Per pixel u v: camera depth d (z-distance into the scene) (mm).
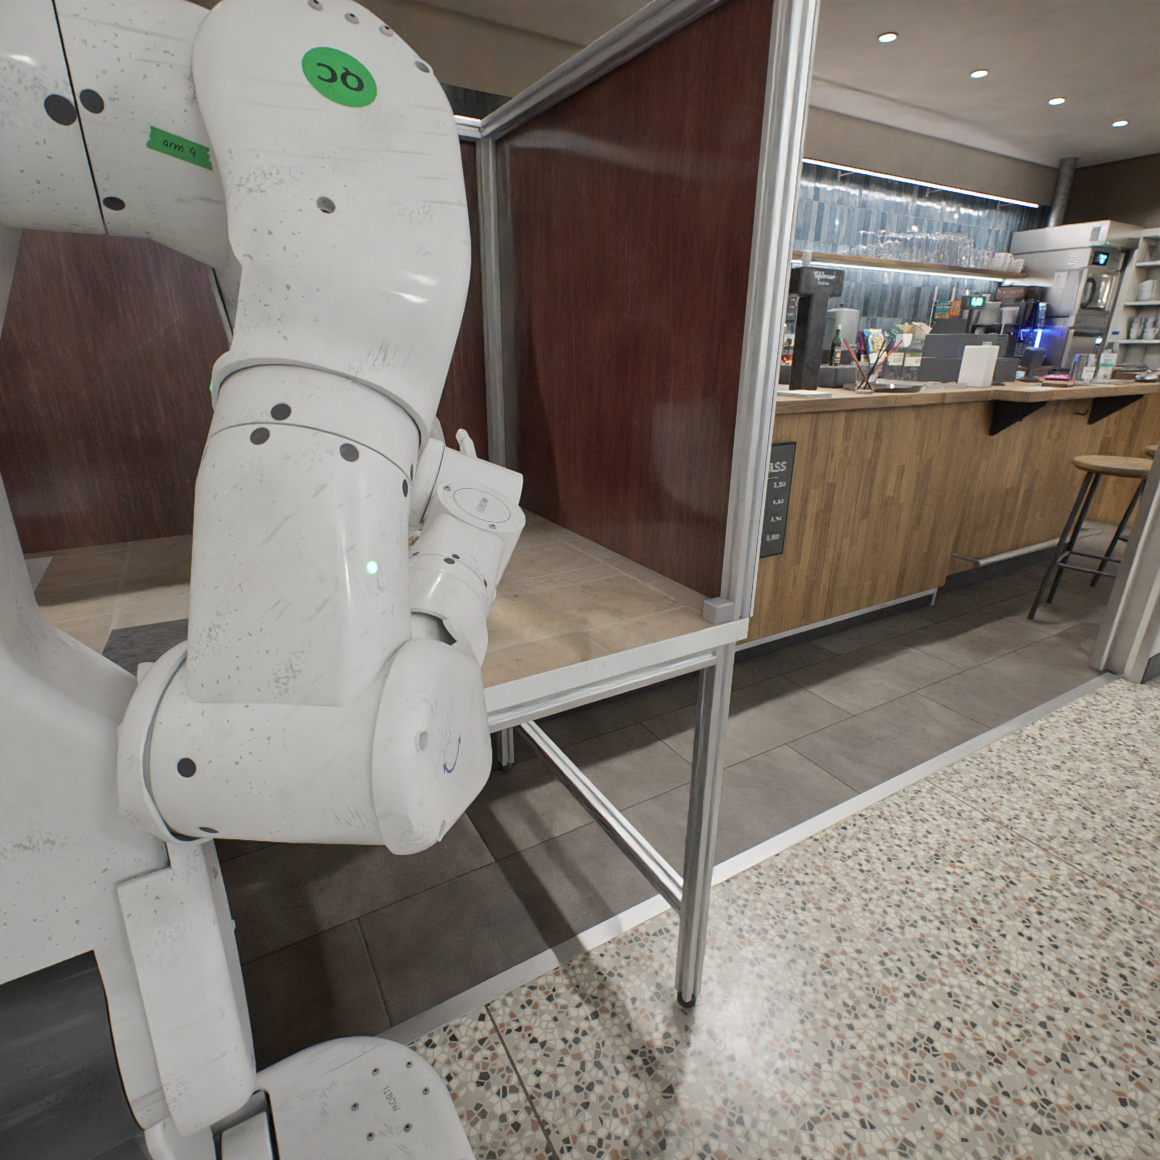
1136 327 5926
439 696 269
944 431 2477
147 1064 319
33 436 1069
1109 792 1681
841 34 3417
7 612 292
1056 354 5765
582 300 1098
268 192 245
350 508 255
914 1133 953
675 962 1210
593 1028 1093
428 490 569
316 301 255
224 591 253
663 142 866
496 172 1283
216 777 251
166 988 312
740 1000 1142
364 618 257
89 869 303
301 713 253
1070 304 5615
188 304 1121
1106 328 6000
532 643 798
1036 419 2919
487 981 1170
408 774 246
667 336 926
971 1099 996
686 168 838
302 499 247
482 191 1284
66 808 294
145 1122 330
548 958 1214
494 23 3325
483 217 1300
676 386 928
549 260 1167
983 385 2600
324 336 260
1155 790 1690
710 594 941
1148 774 1753
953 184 5374
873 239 5108
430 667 267
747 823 1560
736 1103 988
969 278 5844
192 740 253
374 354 268
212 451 254
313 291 254
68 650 338
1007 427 2693
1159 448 2064
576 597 942
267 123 251
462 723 306
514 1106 981
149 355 1115
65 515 1122
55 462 1094
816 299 2174
